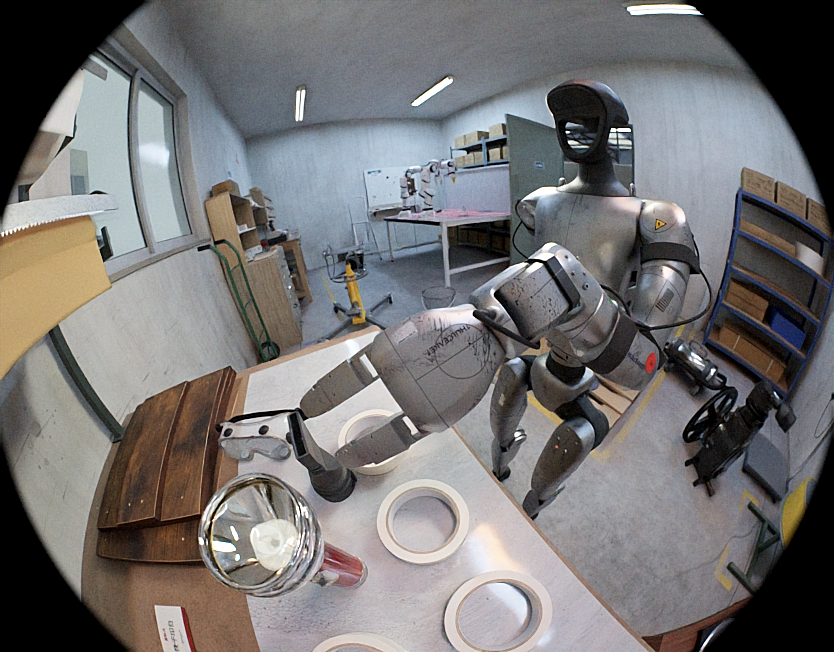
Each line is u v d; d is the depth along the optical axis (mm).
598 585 432
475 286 2929
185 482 222
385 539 204
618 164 3282
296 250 2753
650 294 192
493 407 673
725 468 452
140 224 686
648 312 197
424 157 4628
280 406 427
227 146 1940
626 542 532
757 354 732
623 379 185
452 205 4198
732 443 415
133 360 497
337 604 150
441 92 2813
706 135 688
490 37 1239
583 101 192
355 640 104
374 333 628
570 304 158
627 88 1150
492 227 3836
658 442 858
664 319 180
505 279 165
